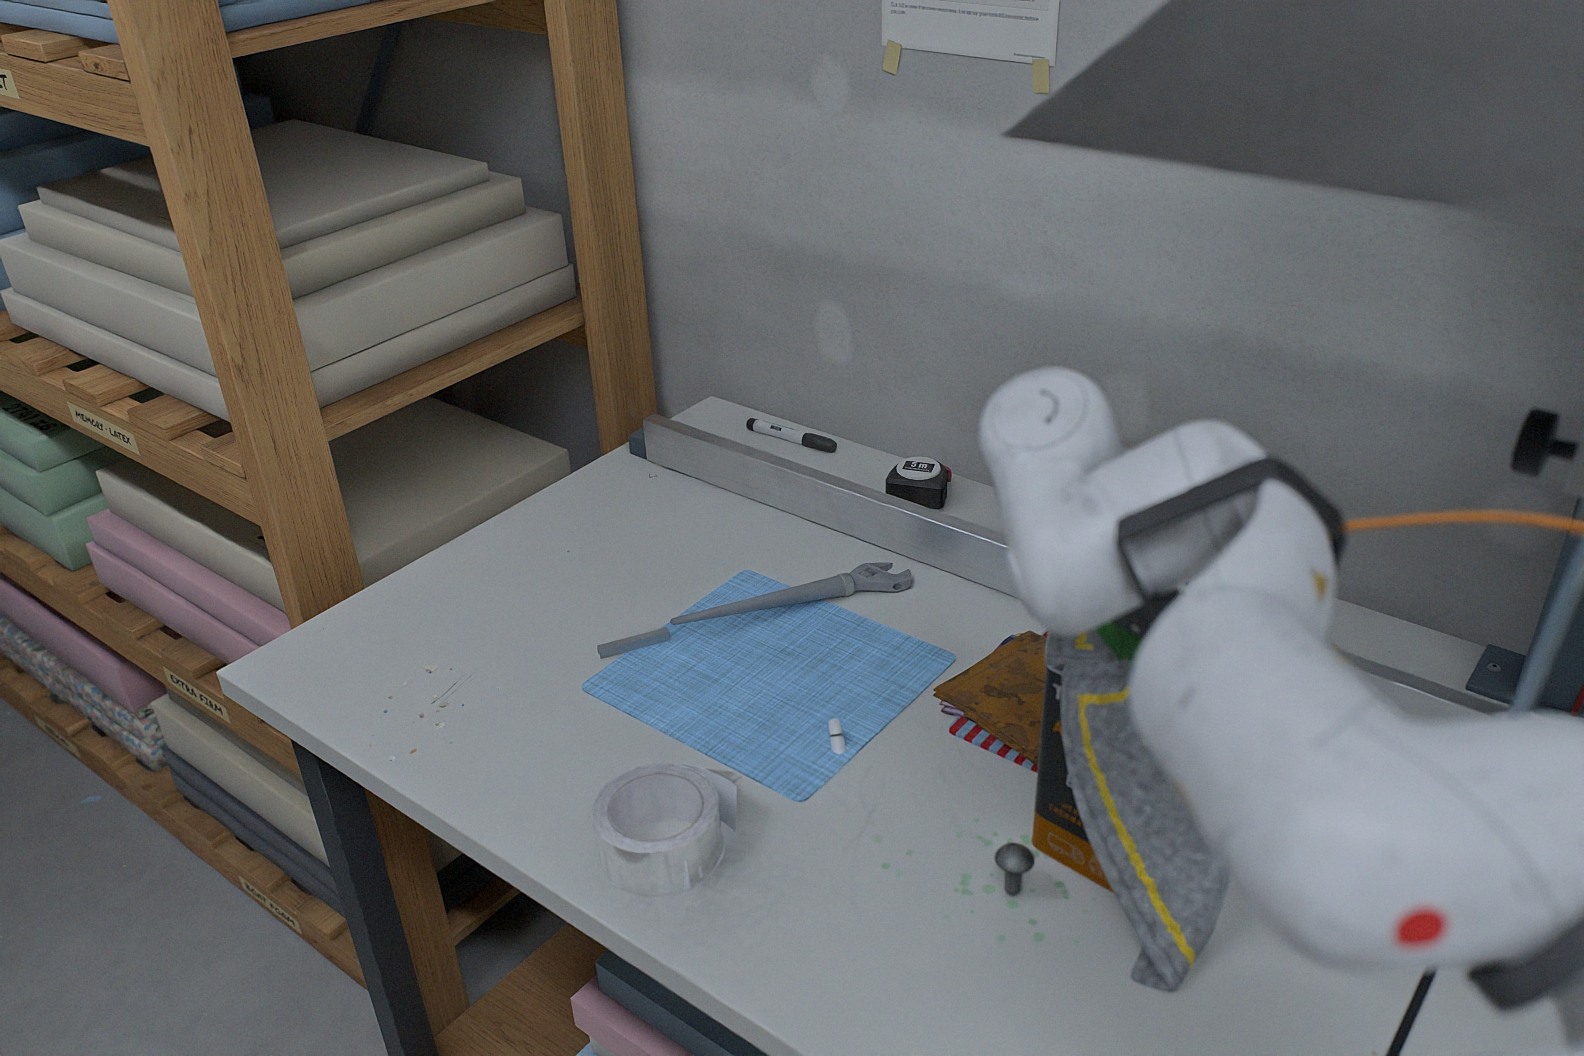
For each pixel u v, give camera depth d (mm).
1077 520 672
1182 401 1426
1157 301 1393
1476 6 539
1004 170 1438
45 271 1739
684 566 1489
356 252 1616
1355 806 435
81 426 1740
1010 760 1193
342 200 1649
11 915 2246
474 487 1908
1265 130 614
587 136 1682
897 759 1201
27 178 1899
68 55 1362
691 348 1879
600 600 1437
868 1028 956
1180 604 560
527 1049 1725
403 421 2100
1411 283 1224
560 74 1645
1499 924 433
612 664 1334
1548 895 431
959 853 1100
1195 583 567
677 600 1432
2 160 1868
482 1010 1781
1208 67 617
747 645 1353
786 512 1583
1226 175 1288
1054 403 722
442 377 1670
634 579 1470
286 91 2227
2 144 1899
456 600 1447
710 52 1621
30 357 1765
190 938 2188
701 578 1467
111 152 1980
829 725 1212
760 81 1593
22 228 1915
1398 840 428
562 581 1472
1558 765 444
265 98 2145
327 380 1592
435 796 1182
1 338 1863
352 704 1298
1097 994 974
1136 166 1341
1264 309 1323
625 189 1764
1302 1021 948
